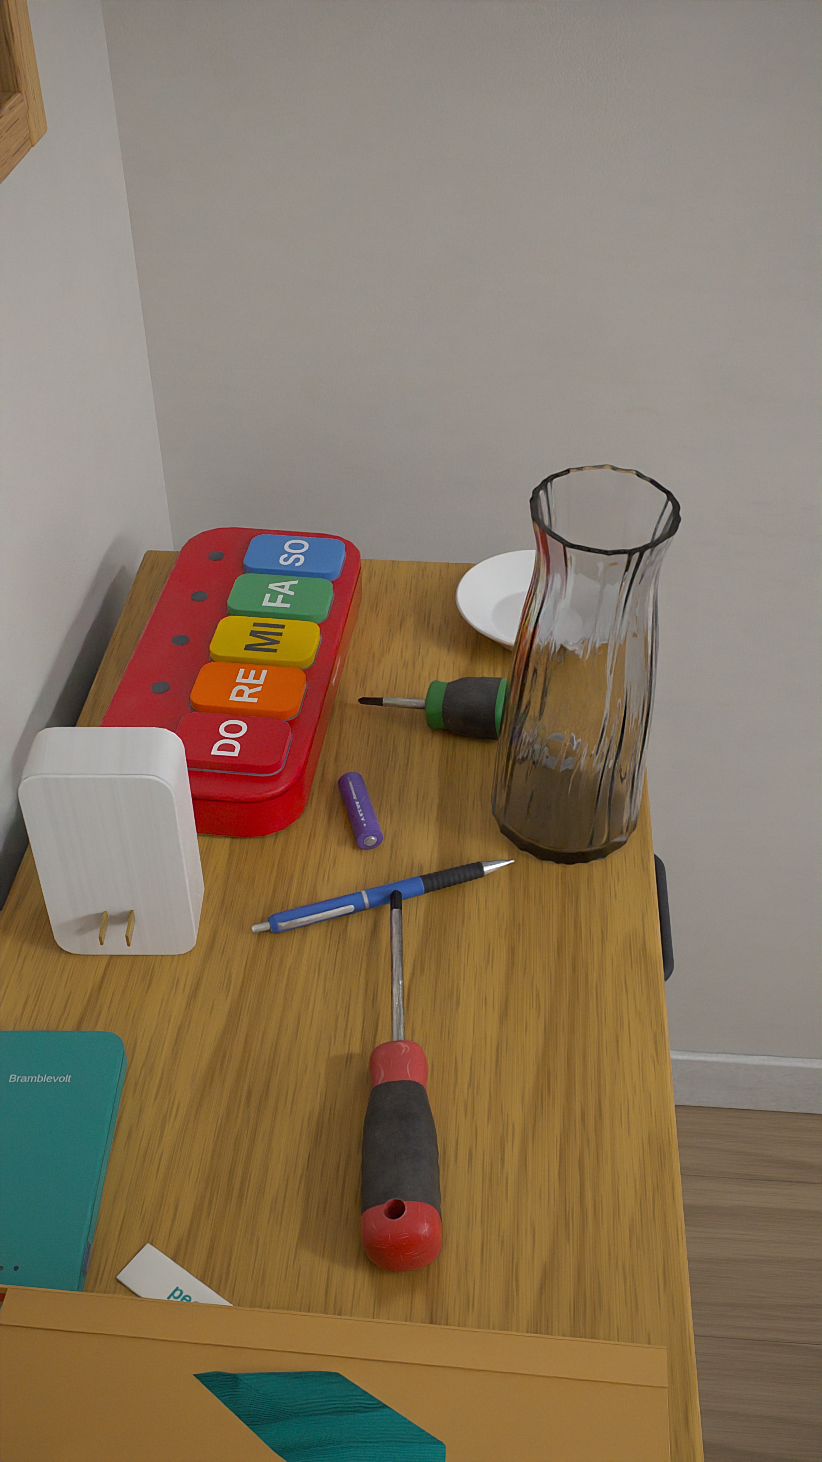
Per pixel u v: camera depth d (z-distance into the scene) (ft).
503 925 2.295
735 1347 4.478
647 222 3.087
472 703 2.586
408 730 2.674
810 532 3.573
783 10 2.791
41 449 2.638
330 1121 2.008
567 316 3.243
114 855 2.094
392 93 2.949
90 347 2.917
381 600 3.005
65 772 1.996
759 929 4.566
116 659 2.845
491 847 2.433
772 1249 4.736
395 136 3.006
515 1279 1.825
